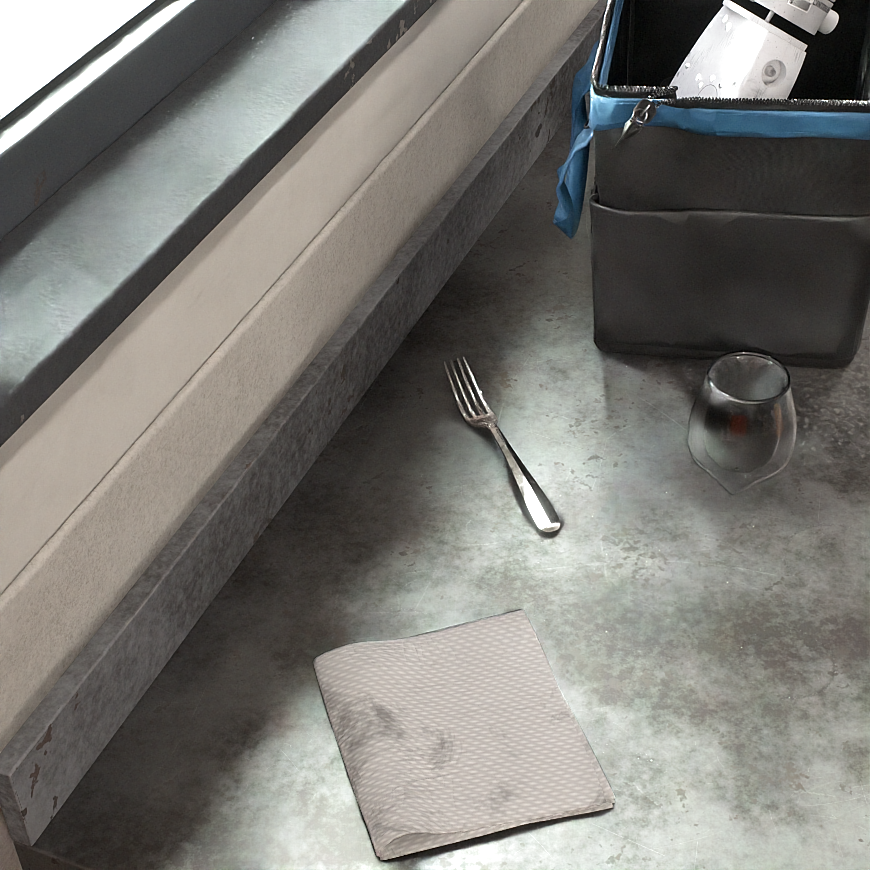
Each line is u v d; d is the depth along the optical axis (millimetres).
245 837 952
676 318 1280
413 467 1214
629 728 1009
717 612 1086
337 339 1228
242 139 1003
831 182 1174
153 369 1004
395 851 937
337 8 1151
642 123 1138
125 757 1002
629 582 1111
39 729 932
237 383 1121
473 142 1465
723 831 946
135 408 994
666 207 1220
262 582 1121
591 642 1067
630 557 1130
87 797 979
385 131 1265
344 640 1075
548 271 1419
